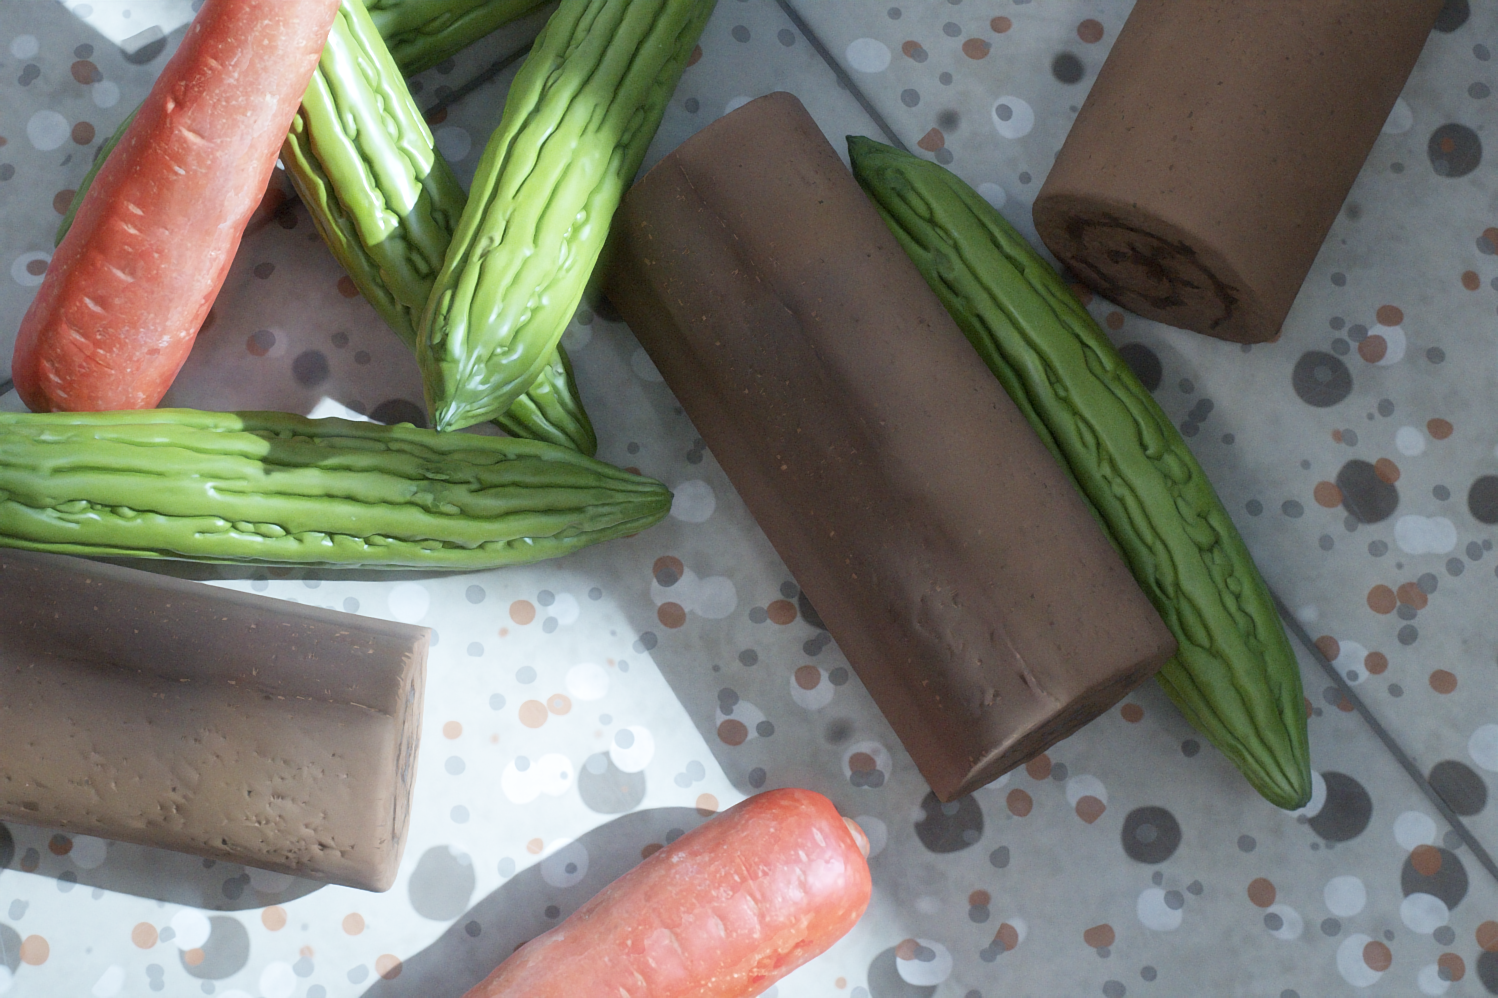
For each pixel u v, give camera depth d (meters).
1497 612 0.859
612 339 0.882
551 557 0.844
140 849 0.836
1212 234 0.827
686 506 0.867
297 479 0.829
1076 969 0.828
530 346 0.802
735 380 0.826
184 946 0.828
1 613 0.795
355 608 0.857
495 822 0.839
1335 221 0.894
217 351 0.879
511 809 0.840
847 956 0.828
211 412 0.838
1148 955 0.829
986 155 0.900
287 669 0.790
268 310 0.883
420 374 0.878
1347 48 0.849
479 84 0.906
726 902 0.792
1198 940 0.830
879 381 0.813
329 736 0.783
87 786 0.789
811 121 0.849
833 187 0.835
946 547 0.802
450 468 0.835
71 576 0.807
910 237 0.861
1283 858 0.837
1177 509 0.833
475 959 0.827
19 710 0.788
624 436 0.873
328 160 0.838
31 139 0.899
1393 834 0.840
